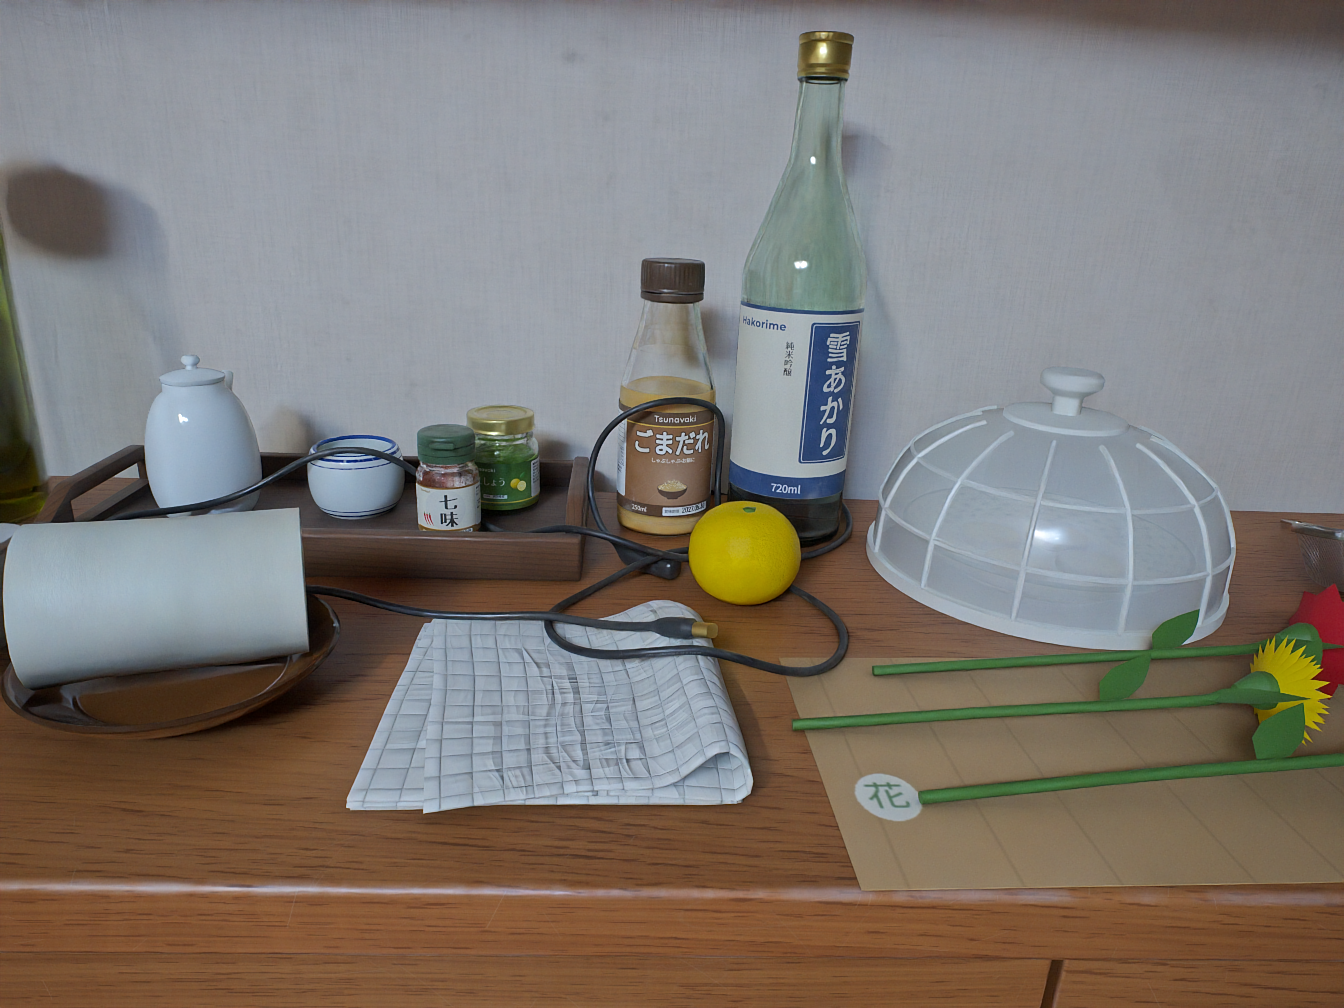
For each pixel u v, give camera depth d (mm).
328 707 373
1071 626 451
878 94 583
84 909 279
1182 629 421
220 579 344
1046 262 624
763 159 594
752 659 387
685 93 579
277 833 301
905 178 601
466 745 340
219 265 607
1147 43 578
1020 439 486
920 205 608
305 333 624
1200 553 454
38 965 296
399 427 650
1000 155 598
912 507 503
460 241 606
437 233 604
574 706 371
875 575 526
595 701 375
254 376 634
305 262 608
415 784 320
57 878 279
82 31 556
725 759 344
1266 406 665
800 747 360
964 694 403
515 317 625
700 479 560
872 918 290
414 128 581
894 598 497
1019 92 585
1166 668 434
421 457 504
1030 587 453
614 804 322
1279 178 609
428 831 305
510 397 645
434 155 587
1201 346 648
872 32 570
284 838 299
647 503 557
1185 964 312
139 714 350
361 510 544
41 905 278
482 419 547
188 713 352
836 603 488
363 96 574
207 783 324
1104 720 388
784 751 357
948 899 289
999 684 413
